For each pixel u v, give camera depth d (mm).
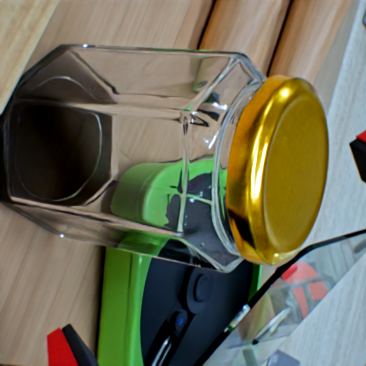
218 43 381
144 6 350
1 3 249
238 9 384
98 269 348
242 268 441
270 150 234
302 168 259
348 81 543
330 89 526
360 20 547
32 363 318
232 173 232
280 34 478
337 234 569
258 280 446
